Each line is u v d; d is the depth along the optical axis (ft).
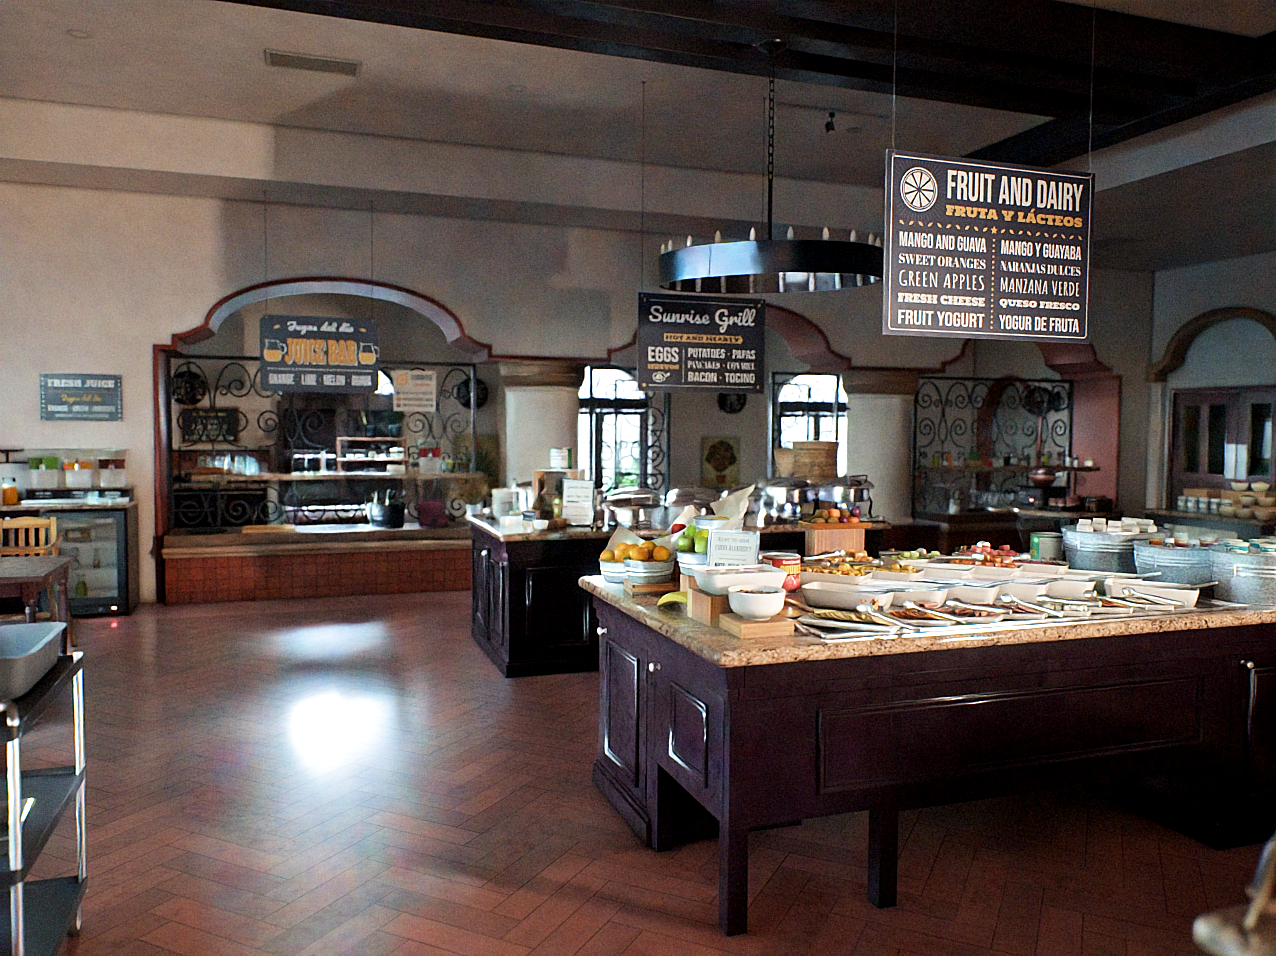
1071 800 13.694
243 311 37.656
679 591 13.000
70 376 27.154
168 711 17.568
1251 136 22.307
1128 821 12.976
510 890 10.916
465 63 21.522
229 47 20.712
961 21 17.474
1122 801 13.482
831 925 10.205
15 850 7.615
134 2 18.527
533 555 20.136
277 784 14.062
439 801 13.476
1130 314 39.554
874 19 17.173
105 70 22.127
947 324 13.756
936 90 20.758
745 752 9.929
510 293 31.156
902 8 17.062
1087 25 18.397
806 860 11.731
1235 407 36.849
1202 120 23.508
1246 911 4.468
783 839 12.323
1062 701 11.252
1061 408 43.395
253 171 25.921
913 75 20.485
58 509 26.356
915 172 13.460
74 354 27.200
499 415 41.150
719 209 30.386
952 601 11.112
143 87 23.231
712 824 12.355
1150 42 18.914
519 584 20.109
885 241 13.357
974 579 13.365
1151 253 35.896
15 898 7.631
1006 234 14.012
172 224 27.850
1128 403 39.750
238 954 9.558
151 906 10.491
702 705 10.392
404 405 31.632
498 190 28.090
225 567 28.218
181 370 37.041
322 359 28.114
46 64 21.783
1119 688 11.489
